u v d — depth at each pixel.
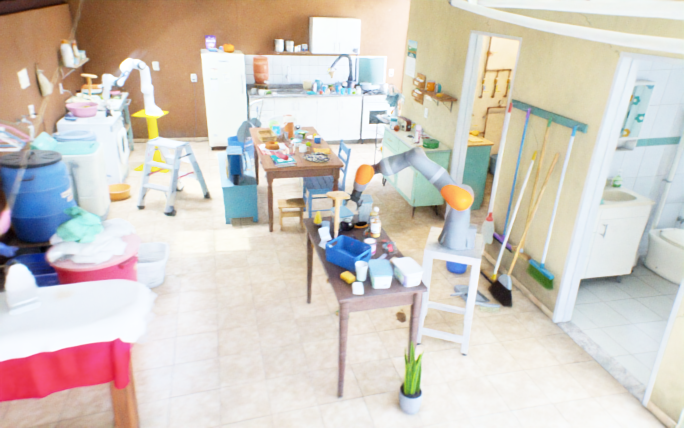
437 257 3.443
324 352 3.639
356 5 8.213
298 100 7.981
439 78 5.758
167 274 4.536
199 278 4.488
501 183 4.672
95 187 5.198
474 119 7.203
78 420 3.076
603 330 4.044
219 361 3.527
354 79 8.289
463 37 5.189
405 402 3.114
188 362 3.513
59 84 6.282
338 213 3.582
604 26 3.435
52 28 6.299
